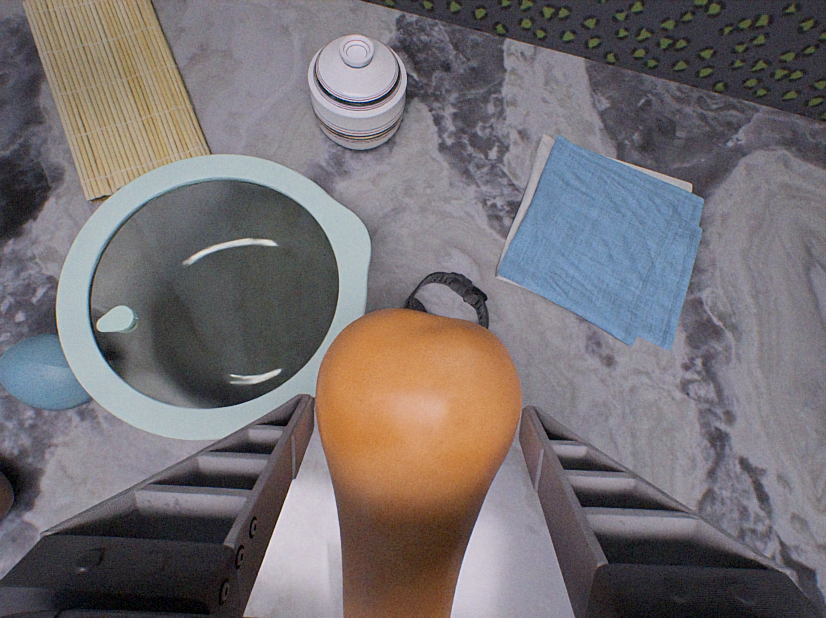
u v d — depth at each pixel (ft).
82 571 0.276
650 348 1.466
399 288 1.449
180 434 0.978
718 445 1.402
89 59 1.540
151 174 1.127
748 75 1.661
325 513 1.263
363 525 0.446
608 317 1.431
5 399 1.271
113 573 0.277
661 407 1.419
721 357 1.478
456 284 1.400
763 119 1.745
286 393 1.020
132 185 1.116
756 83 1.683
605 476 0.395
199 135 1.502
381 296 1.438
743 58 1.606
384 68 1.317
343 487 0.460
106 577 0.274
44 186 1.441
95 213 1.090
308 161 1.539
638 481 0.391
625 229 1.538
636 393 1.424
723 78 1.695
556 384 1.410
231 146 1.530
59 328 1.014
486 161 1.595
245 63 1.619
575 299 1.434
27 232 1.398
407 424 0.422
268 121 1.566
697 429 1.410
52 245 1.394
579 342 1.452
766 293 1.552
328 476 1.289
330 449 0.467
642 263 1.510
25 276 1.363
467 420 0.431
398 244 1.488
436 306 1.444
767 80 1.662
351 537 0.457
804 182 1.684
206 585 0.274
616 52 1.696
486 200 1.556
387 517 0.437
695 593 0.284
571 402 1.400
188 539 0.361
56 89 1.497
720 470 1.383
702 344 1.484
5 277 1.357
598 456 0.427
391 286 1.449
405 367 0.433
